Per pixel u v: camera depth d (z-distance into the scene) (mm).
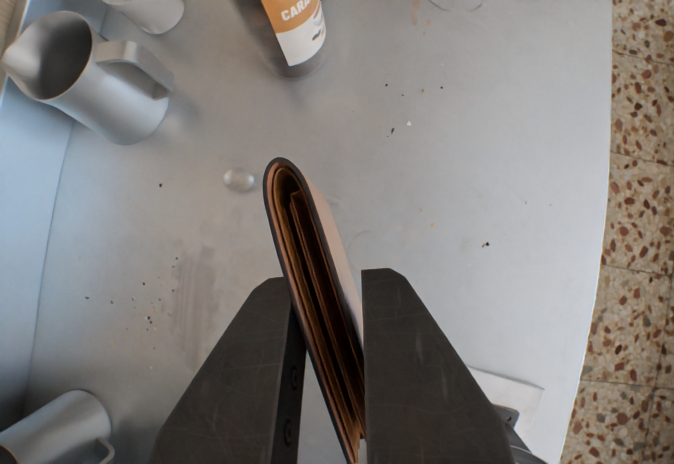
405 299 111
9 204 311
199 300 352
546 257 338
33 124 323
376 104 357
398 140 354
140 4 315
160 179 364
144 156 367
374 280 118
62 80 307
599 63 349
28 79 269
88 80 260
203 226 358
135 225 362
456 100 354
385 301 111
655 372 1153
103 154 370
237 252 354
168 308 354
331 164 355
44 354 358
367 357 96
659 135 1216
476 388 85
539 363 331
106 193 366
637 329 1170
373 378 91
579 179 341
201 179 361
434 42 359
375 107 357
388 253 346
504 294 338
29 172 328
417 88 357
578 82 349
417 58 359
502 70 354
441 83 356
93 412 332
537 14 356
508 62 354
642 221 1197
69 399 328
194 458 78
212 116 366
